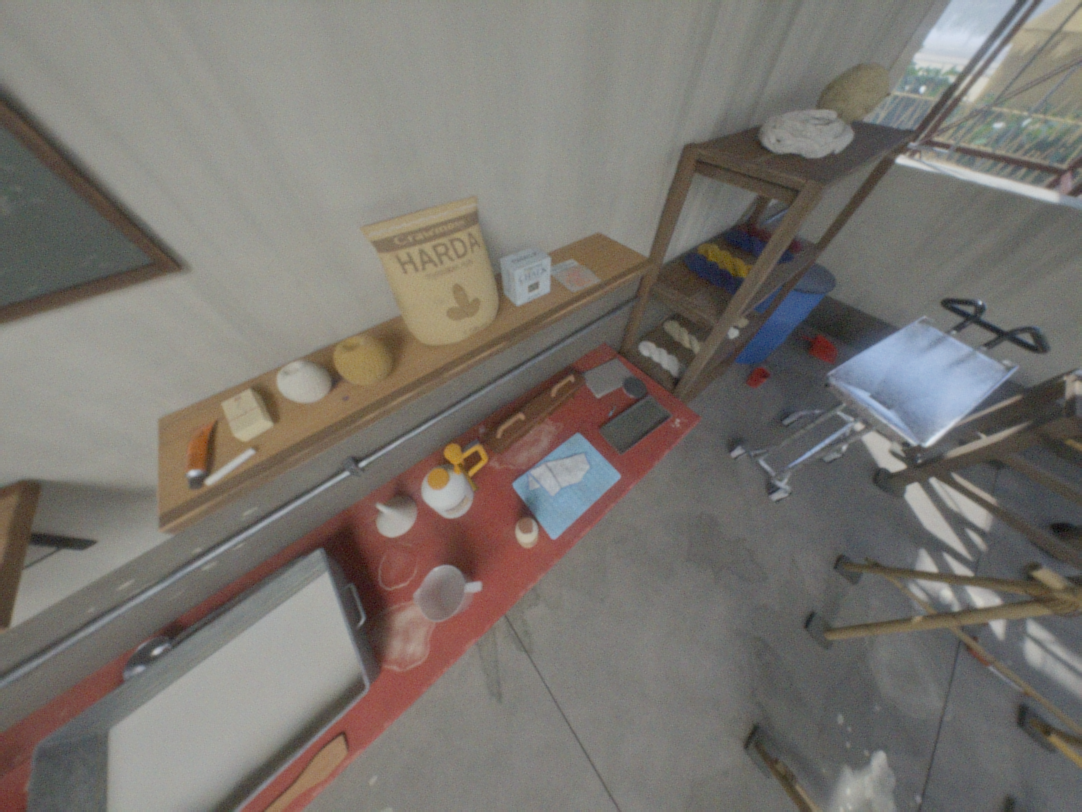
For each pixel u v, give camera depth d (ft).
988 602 4.552
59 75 0.822
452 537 2.874
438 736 3.665
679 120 2.580
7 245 0.922
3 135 0.810
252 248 1.340
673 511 5.366
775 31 2.632
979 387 3.472
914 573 3.654
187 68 0.951
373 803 3.335
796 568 4.831
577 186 2.325
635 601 4.543
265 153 1.183
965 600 4.569
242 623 2.304
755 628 4.349
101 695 2.163
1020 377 6.034
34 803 1.618
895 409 3.255
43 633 1.802
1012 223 5.229
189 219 1.163
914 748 3.618
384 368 1.570
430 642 2.396
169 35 0.894
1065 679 3.996
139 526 1.788
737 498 5.522
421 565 2.726
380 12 1.139
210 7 0.908
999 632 4.323
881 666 4.095
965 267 5.901
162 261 1.151
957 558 4.932
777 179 2.395
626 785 3.443
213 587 2.515
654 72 2.107
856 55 3.943
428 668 2.300
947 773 3.489
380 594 2.587
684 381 4.328
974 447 4.473
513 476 3.254
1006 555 4.962
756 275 2.877
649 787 3.435
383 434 2.694
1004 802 3.343
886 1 3.542
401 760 3.539
